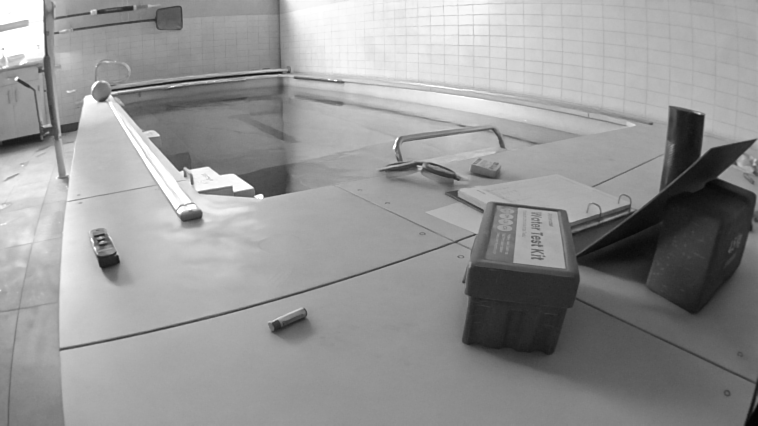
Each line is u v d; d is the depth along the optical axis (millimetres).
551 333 349
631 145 1267
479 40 2950
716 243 323
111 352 372
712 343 296
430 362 368
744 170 931
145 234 659
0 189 2382
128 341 393
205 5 5115
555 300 334
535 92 2626
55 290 1233
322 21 4748
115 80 4380
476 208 730
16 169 2915
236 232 668
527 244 391
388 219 707
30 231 1709
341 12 4396
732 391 219
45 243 1591
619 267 495
